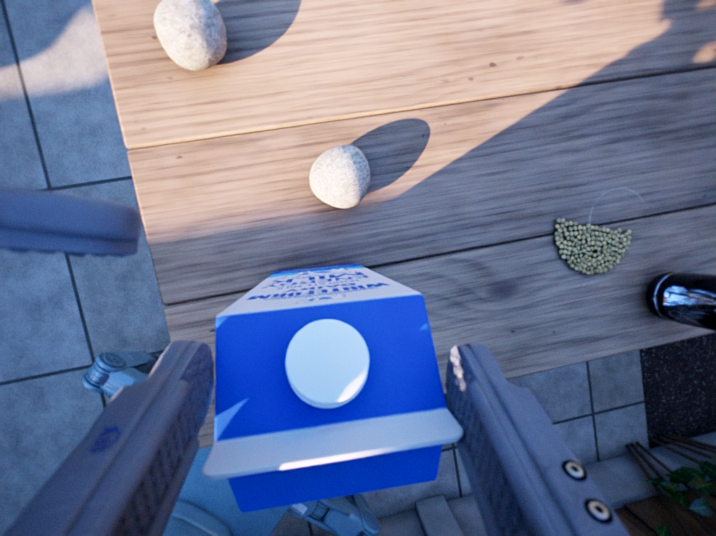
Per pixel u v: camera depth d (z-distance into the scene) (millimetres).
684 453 1107
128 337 944
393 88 363
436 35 364
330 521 795
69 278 916
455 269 386
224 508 737
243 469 107
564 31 379
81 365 936
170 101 340
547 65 380
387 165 369
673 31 394
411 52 363
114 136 903
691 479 932
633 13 387
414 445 112
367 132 364
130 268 931
